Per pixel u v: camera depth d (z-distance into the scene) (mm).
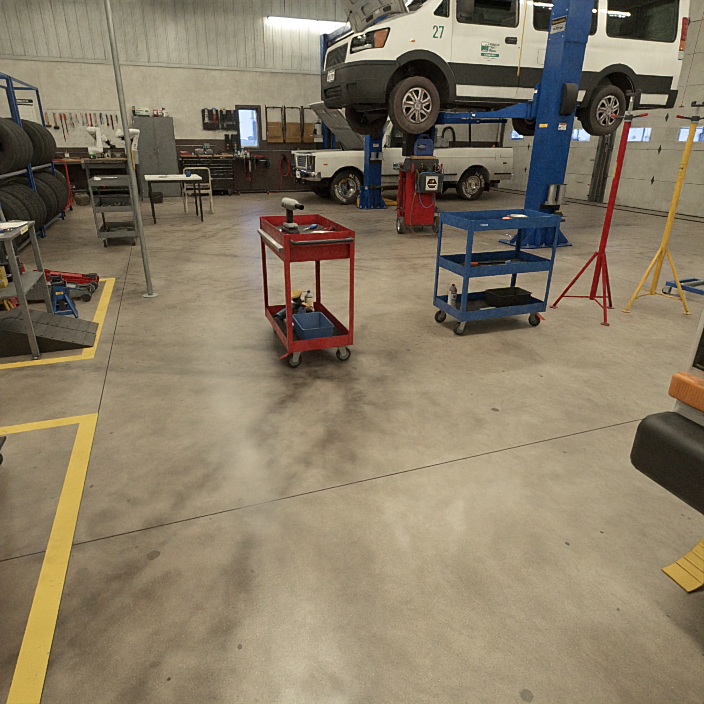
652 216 9905
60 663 1400
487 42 6713
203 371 3161
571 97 6256
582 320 4117
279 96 12910
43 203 6973
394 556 1769
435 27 6436
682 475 1382
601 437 2491
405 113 6716
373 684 1353
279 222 3552
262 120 12979
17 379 3037
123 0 11136
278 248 2897
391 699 1317
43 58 11018
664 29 10015
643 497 2073
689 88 9694
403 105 6672
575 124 12412
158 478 2164
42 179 7774
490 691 1338
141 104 11960
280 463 2271
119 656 1420
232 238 7377
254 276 5351
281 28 12365
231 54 12210
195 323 3979
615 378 3113
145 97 11936
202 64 12084
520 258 4110
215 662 1406
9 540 1825
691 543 1837
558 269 5749
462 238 7521
